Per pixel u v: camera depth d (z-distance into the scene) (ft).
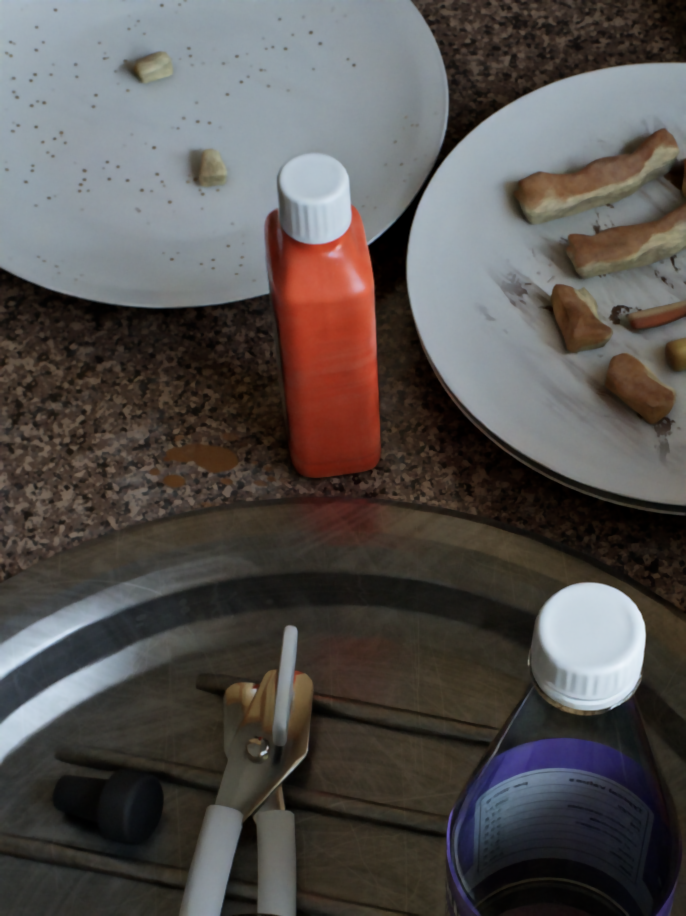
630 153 3.293
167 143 3.302
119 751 2.896
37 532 2.954
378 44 3.401
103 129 3.310
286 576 2.959
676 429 3.032
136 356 3.120
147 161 3.281
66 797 2.802
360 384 2.846
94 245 3.179
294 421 2.903
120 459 3.024
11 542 2.944
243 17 3.448
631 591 2.938
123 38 3.411
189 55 3.400
